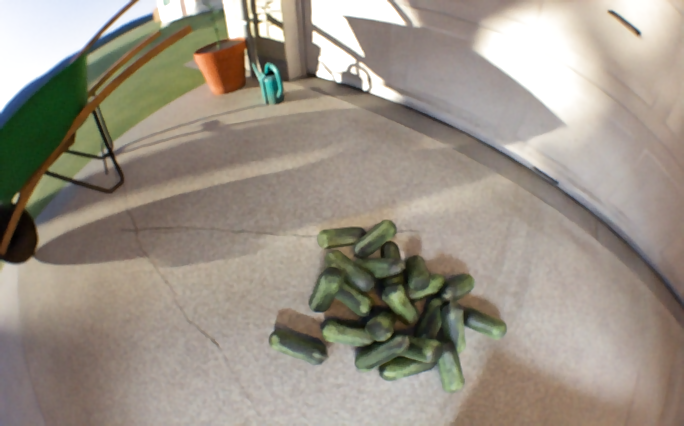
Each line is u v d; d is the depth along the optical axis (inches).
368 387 17.45
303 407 16.09
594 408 9.39
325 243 25.34
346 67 48.26
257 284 23.87
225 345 19.39
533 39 21.95
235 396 16.14
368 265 22.75
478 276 24.19
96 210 29.16
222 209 30.04
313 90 51.10
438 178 33.92
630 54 10.83
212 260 25.34
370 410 15.95
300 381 17.75
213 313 21.40
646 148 15.06
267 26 45.87
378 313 19.75
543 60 22.88
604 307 18.31
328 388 17.40
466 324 19.76
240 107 47.10
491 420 13.55
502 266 24.75
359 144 38.46
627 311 16.35
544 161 32.34
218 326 20.57
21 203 15.20
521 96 29.12
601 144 22.15
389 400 16.51
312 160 35.95
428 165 35.64
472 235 27.72
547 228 27.93
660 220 15.51
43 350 11.04
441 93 38.91
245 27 46.35
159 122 45.92
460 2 25.45
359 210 30.19
